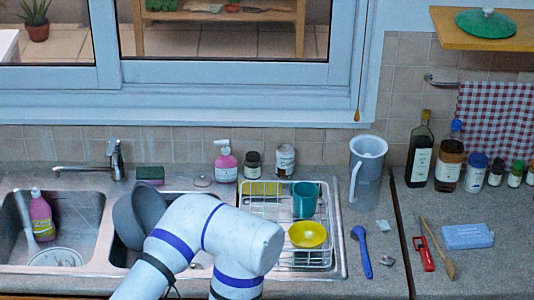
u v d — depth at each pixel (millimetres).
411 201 2587
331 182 2657
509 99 2509
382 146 2454
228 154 2579
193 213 1703
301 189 2511
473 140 2610
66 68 2586
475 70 2497
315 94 2643
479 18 2237
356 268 2335
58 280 2271
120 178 2632
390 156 2715
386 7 2369
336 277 2298
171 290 2253
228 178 2626
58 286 2252
